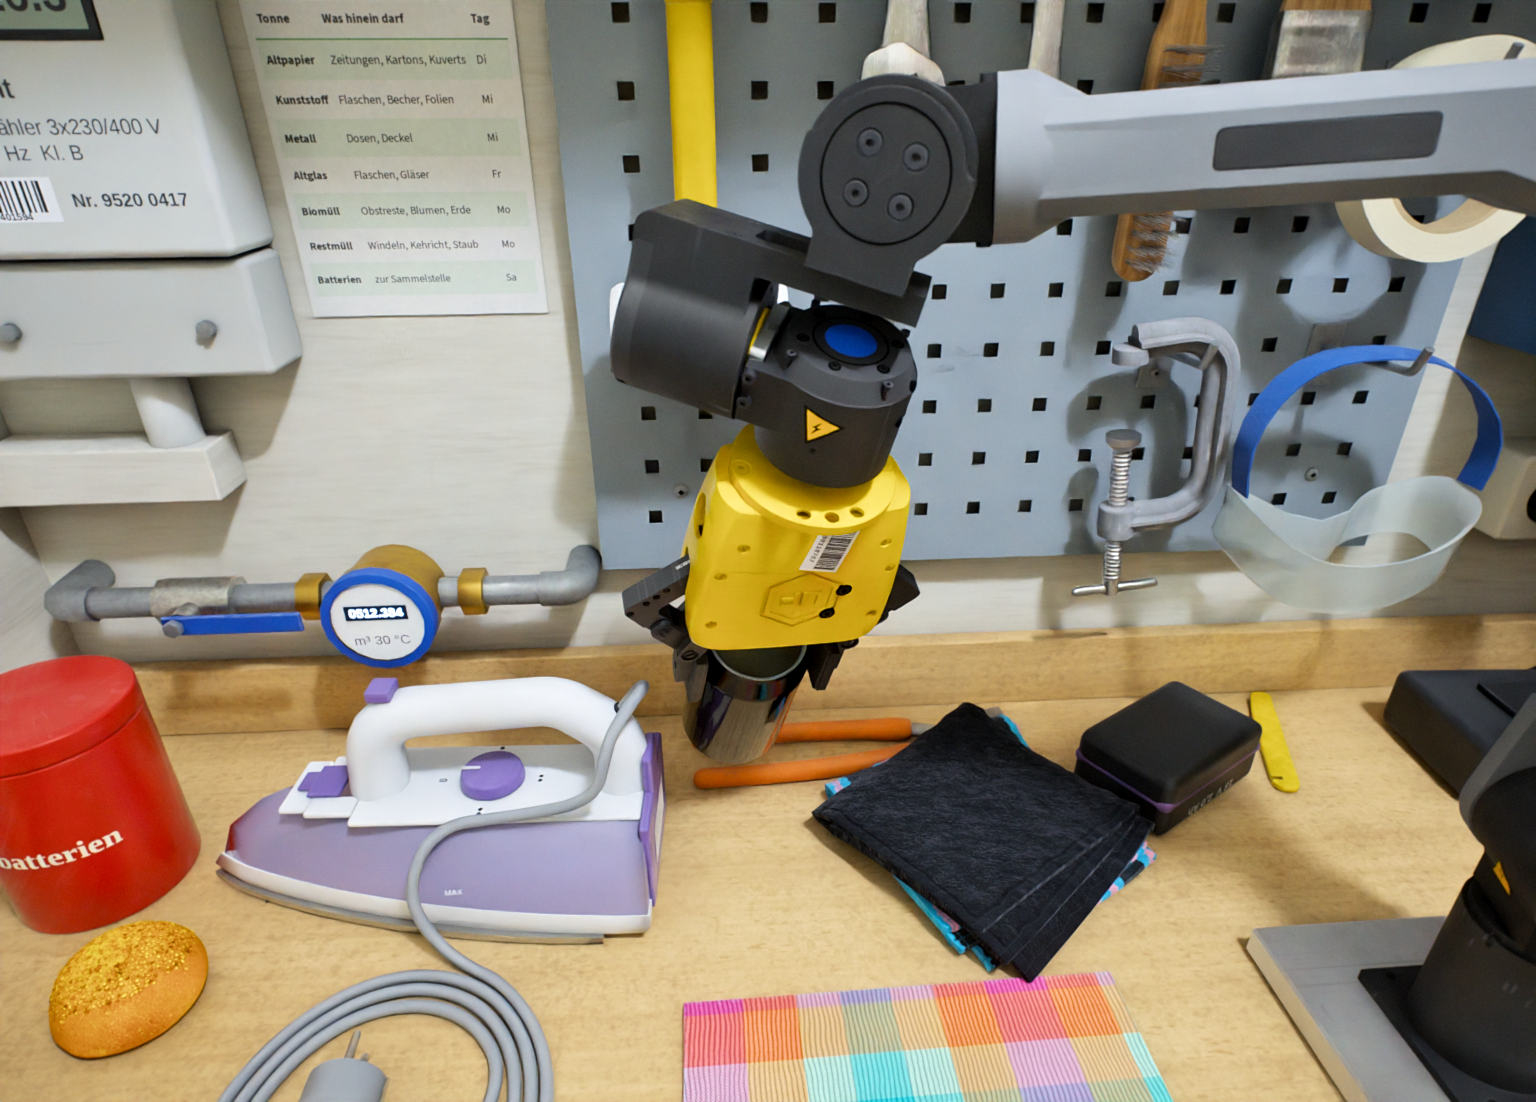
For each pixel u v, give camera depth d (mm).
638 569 677
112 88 462
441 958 518
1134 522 612
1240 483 573
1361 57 489
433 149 535
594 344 577
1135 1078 449
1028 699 734
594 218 542
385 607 585
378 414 609
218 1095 447
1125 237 535
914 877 529
